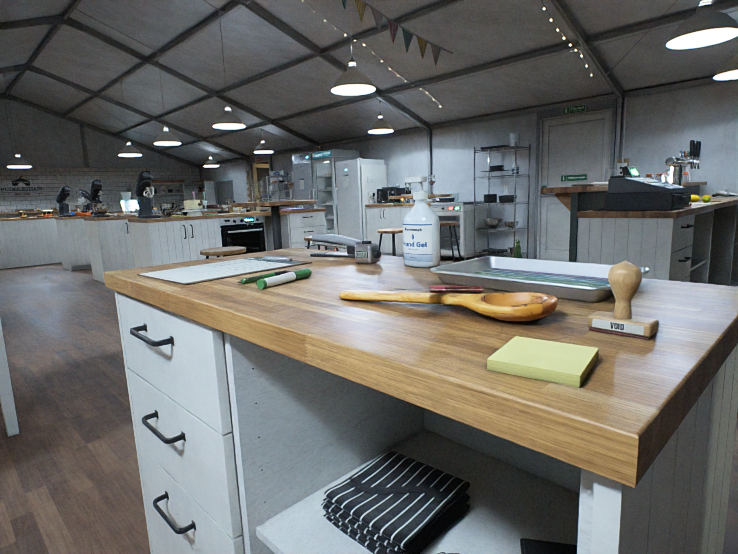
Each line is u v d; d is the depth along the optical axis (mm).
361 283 836
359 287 800
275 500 861
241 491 821
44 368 3172
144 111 10208
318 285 834
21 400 2655
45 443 2158
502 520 826
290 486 882
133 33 6751
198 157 13319
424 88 6661
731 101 5013
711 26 2815
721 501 680
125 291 1014
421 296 631
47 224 9076
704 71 5036
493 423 369
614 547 329
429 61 5913
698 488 532
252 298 746
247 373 793
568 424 324
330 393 930
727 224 4205
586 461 319
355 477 878
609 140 5907
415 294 639
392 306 655
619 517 323
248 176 12190
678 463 442
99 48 7477
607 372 393
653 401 337
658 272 2698
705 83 5123
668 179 4519
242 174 12541
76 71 8651
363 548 773
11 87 10181
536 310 521
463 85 6349
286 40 6110
